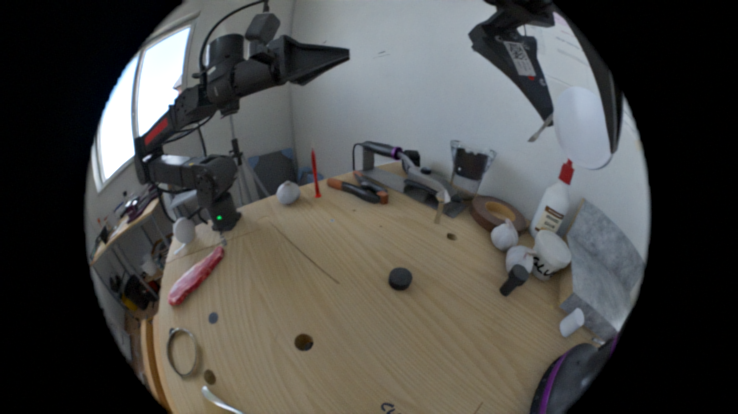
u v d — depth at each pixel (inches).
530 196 11.99
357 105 26.66
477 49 2.77
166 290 5.03
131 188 18.13
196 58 18.24
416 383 3.91
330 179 15.72
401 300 7.04
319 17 22.00
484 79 10.92
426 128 19.01
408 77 17.34
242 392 2.70
